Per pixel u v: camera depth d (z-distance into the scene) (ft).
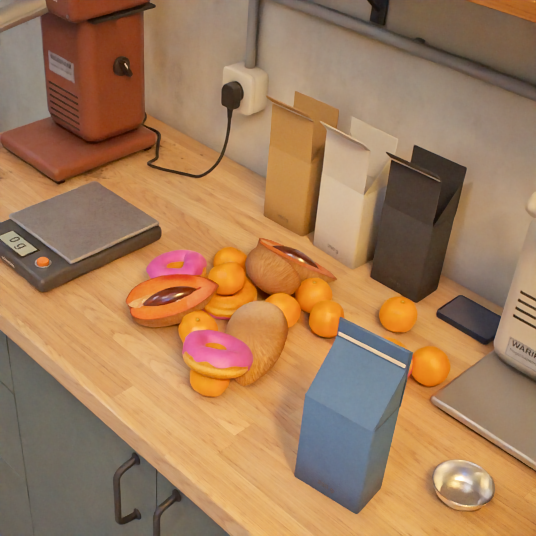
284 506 3.745
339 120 5.227
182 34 5.966
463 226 4.863
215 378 4.144
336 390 3.516
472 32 4.346
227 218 5.503
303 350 4.540
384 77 4.855
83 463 4.900
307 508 3.740
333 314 4.498
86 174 5.877
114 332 4.608
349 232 5.003
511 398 4.210
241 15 5.480
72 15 5.200
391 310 4.587
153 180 5.841
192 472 3.877
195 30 5.852
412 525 3.687
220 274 4.613
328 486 3.749
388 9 4.656
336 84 5.132
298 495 3.794
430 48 4.493
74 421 4.754
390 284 4.958
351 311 4.806
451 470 3.887
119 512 4.465
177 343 4.554
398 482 3.867
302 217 5.286
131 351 4.495
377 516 3.718
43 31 5.694
